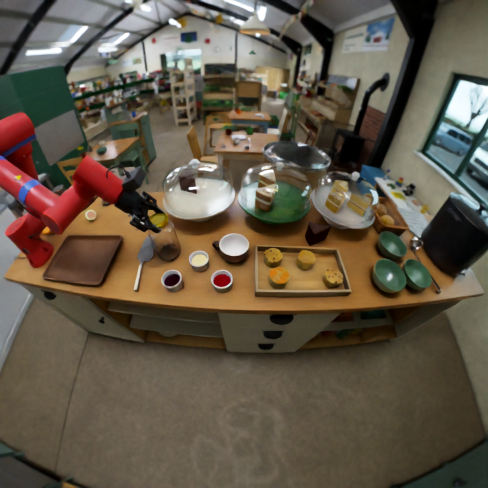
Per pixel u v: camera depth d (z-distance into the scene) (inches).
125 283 25.13
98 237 29.89
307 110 174.85
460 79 41.48
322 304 24.69
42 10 78.19
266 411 41.94
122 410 38.09
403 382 44.41
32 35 102.56
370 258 30.27
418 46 51.03
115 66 348.30
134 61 348.62
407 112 75.35
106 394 40.00
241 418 40.56
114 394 40.50
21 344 42.35
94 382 41.42
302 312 24.60
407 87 68.80
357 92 119.71
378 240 30.81
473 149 45.59
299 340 39.35
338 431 37.48
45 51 139.61
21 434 24.98
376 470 28.73
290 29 196.16
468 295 25.14
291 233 33.08
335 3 84.84
